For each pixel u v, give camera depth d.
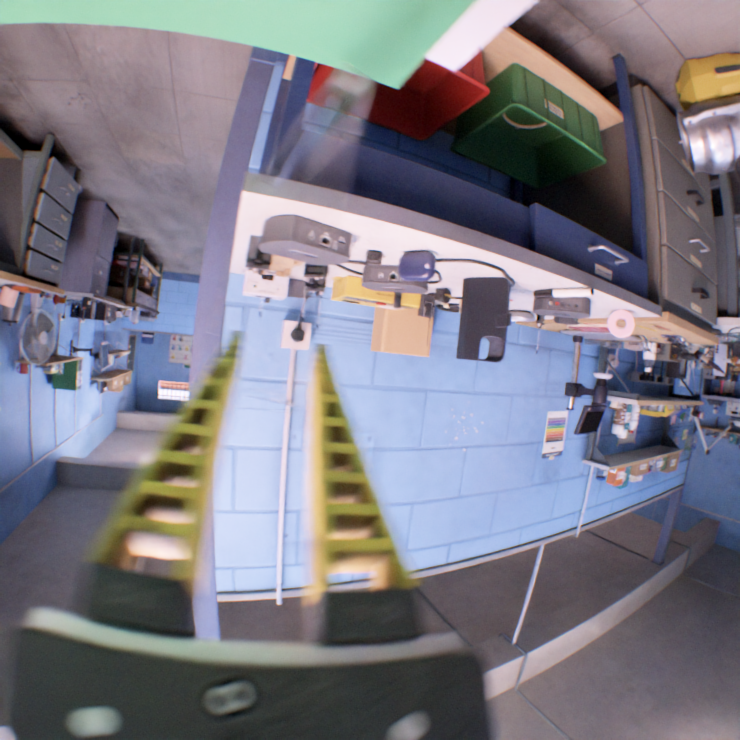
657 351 1.440
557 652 1.671
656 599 2.201
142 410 7.127
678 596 2.177
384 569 0.091
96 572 0.059
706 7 0.490
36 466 2.584
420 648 0.073
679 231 0.852
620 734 1.066
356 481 0.102
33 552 1.900
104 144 1.570
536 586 2.600
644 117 0.821
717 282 1.096
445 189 0.542
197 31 0.214
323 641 0.066
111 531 0.067
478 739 0.052
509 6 0.181
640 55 0.760
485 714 0.057
